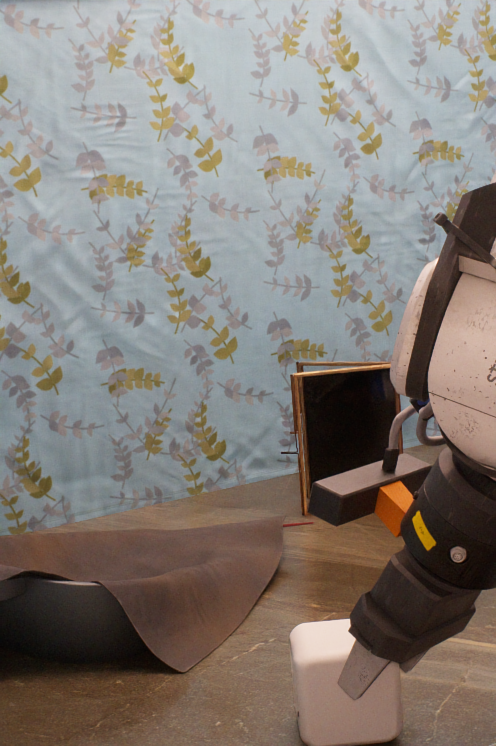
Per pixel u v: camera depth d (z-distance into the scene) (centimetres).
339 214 188.3
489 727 112.2
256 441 187.2
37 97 166.1
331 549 158.3
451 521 98.5
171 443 181.2
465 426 73.0
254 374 185.6
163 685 125.2
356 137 187.9
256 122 180.4
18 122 165.5
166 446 180.9
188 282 179.0
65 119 168.2
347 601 142.0
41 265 169.3
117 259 173.9
